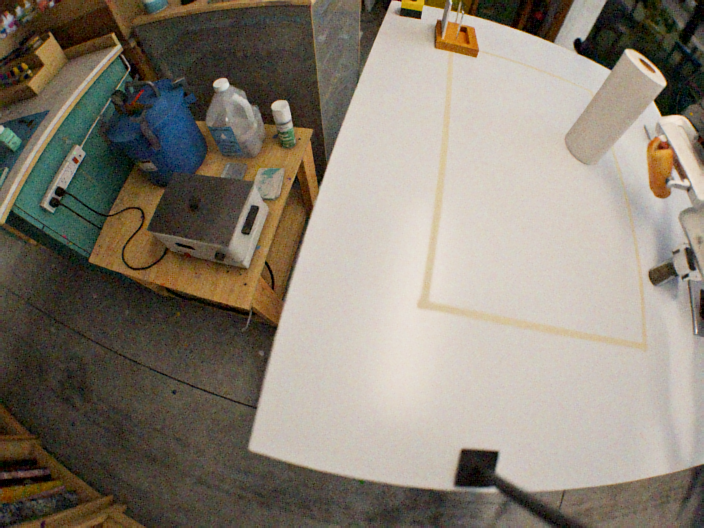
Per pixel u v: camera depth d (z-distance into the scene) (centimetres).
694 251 38.1
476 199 53.0
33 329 118.8
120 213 87.8
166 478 100.6
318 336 44.6
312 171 116.4
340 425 40.3
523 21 183.6
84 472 95.6
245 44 81.8
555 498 98.9
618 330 44.8
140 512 92.7
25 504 52.9
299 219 131.9
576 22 125.6
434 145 57.1
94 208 86.8
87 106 69.4
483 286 47.5
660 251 50.9
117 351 119.0
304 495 102.5
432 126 59.0
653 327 44.8
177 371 117.9
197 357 120.4
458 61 68.5
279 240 128.4
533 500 21.9
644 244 51.3
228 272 81.3
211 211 70.3
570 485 35.8
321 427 40.1
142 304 127.4
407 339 44.6
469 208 52.3
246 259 78.0
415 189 53.4
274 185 89.8
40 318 121.5
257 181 90.2
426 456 38.8
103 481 95.6
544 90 66.7
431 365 43.3
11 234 113.0
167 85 73.1
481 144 57.8
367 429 40.1
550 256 49.6
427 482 37.4
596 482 35.4
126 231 85.4
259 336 124.5
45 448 96.0
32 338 116.9
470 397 41.7
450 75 65.8
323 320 45.4
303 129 99.0
